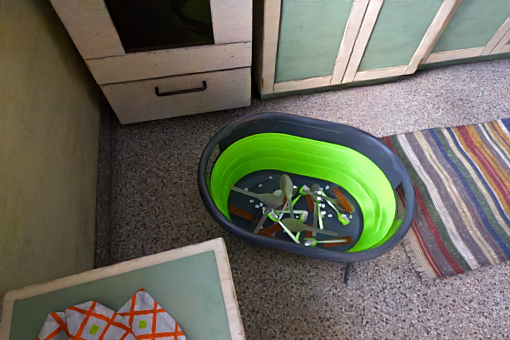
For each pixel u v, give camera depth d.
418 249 0.996
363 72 1.243
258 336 0.848
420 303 0.917
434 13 1.083
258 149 1.007
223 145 0.906
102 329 0.421
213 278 0.481
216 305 0.461
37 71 0.723
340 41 1.086
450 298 0.929
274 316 0.876
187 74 1.008
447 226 1.048
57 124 0.771
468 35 1.290
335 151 0.976
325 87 1.339
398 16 1.055
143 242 0.965
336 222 1.034
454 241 1.021
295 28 0.995
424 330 0.879
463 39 1.304
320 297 0.910
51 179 0.696
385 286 0.937
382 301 0.914
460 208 1.087
